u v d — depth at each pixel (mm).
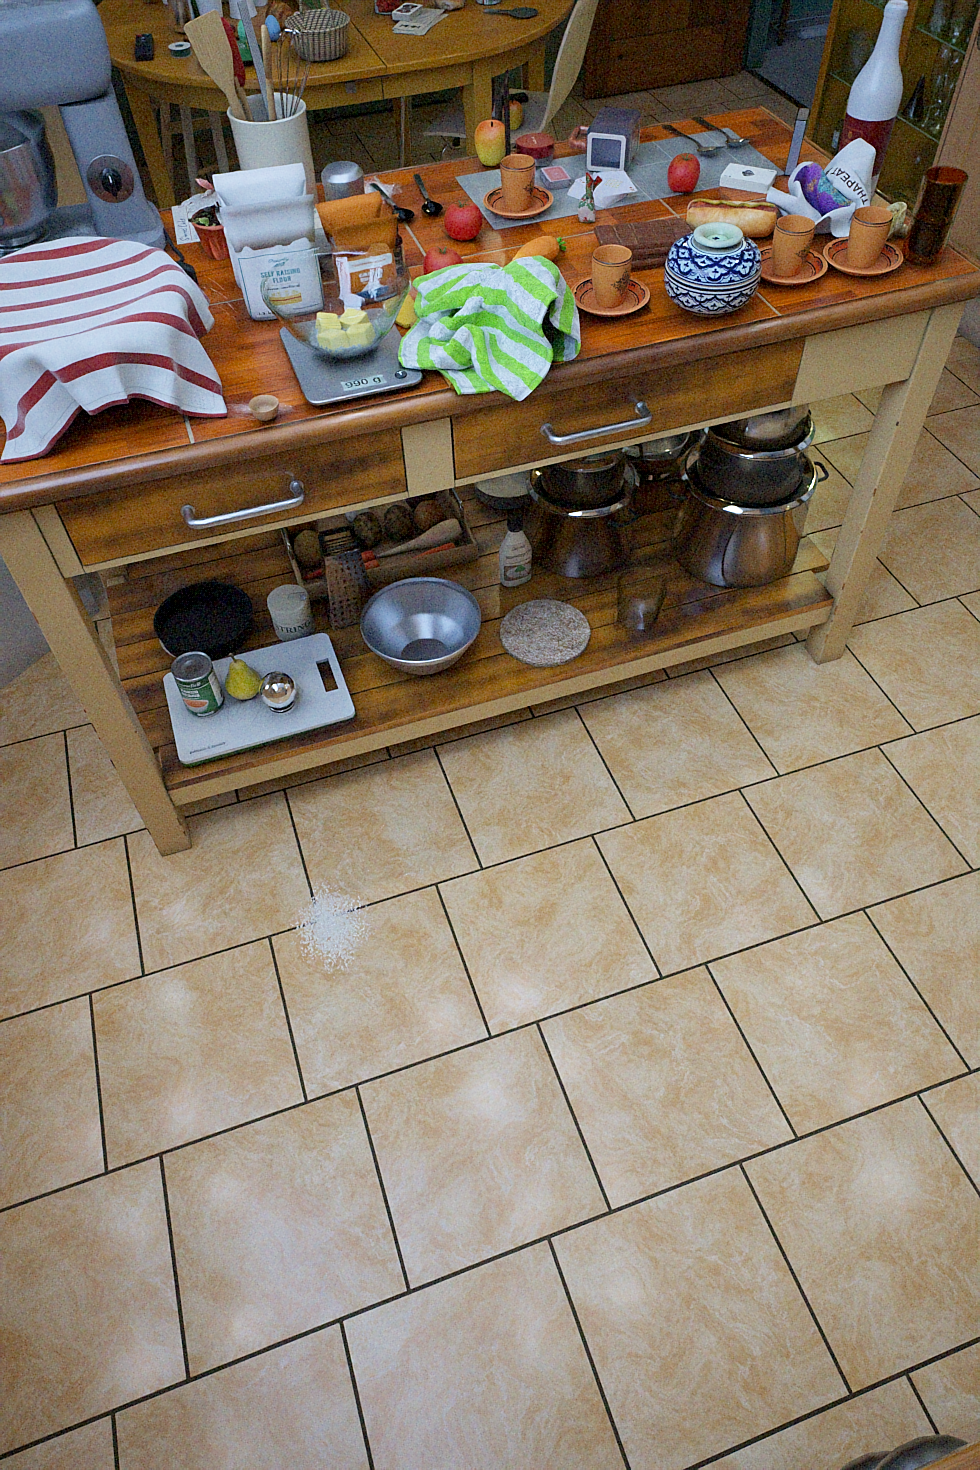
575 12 2833
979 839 1996
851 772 2107
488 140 1855
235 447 1377
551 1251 1550
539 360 1428
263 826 2058
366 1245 1560
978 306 3062
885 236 1576
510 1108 1686
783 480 2004
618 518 2111
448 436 1513
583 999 1804
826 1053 1732
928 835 2005
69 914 1940
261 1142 1661
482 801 2083
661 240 1630
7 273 1393
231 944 1891
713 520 2065
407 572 2215
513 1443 1400
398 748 2177
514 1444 1399
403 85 2814
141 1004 1819
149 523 1450
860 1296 1502
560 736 2187
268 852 2018
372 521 2269
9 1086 1732
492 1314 1497
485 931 1894
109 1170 1642
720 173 1861
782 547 2110
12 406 1340
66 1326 1503
